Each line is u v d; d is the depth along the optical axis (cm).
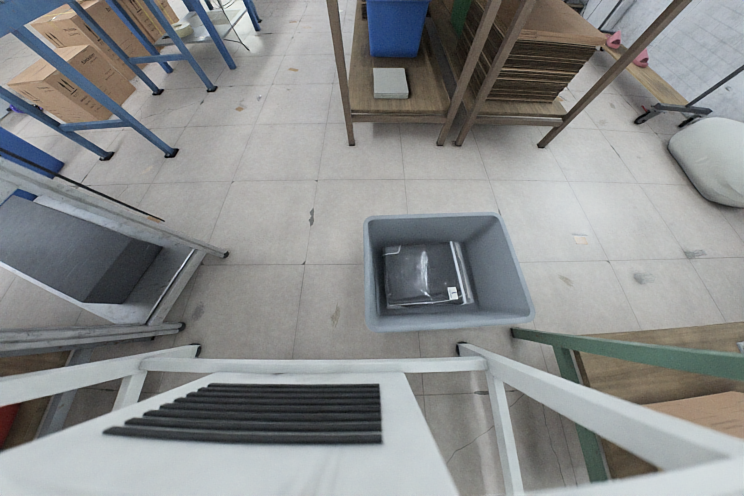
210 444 21.9
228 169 103.2
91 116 115.1
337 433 24.7
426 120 96.5
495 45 81.4
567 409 28.1
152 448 20.5
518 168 105.8
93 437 21.3
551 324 72.4
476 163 106.7
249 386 38.5
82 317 70.9
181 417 26.7
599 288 78.3
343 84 79.5
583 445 44.1
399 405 31.9
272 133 115.3
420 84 104.2
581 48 76.2
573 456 56.0
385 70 104.5
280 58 154.6
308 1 213.7
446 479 17.4
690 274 81.0
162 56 113.3
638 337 50.8
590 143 116.2
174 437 22.1
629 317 73.4
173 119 121.5
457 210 93.5
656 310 74.4
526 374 36.7
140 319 57.6
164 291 61.5
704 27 118.4
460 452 56.9
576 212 94.1
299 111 124.4
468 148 111.6
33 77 94.2
